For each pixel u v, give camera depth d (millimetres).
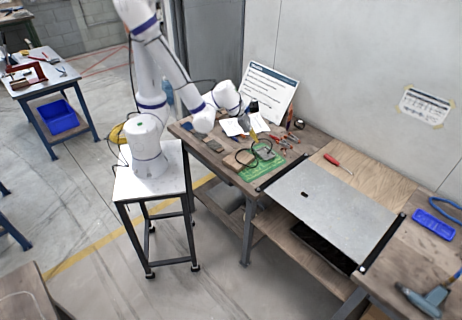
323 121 1802
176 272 2018
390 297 1046
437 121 1290
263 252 2158
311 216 1326
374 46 1350
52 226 2268
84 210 2402
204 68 3005
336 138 1787
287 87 1798
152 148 1362
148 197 1377
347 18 1383
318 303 1877
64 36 4610
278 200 1395
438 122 1289
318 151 1686
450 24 1087
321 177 1522
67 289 1893
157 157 1421
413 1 1144
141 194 1372
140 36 1041
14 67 2306
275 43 1795
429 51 1186
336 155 1664
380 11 1256
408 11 1174
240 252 2154
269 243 2218
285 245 1542
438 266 1143
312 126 1879
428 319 987
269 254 2147
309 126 1878
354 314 1623
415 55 1234
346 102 1613
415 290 1067
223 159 1559
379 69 1384
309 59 1664
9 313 964
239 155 1588
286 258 2124
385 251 1194
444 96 1222
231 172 1535
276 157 1632
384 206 1381
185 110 3217
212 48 2925
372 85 1450
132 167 1455
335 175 1538
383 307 1138
